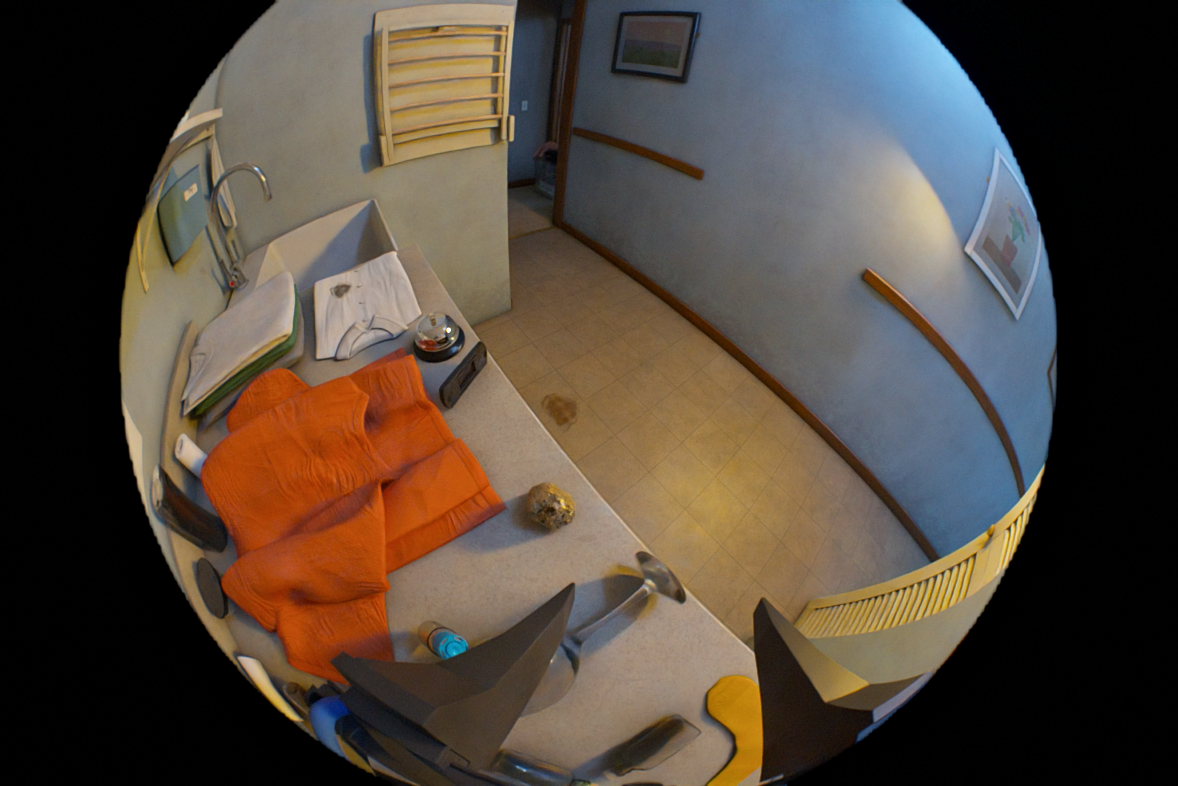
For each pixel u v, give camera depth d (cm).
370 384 33.1
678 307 204.2
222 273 46.6
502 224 144.6
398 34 54.0
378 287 51.3
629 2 109.2
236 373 28.9
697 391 162.8
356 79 57.9
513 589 25.0
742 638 79.9
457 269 144.3
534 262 227.0
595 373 162.9
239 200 51.6
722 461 135.6
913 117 49.3
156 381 13.5
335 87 54.6
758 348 167.7
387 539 21.8
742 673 19.0
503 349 166.1
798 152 102.3
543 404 146.4
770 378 166.8
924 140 50.9
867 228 92.9
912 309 86.5
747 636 80.3
